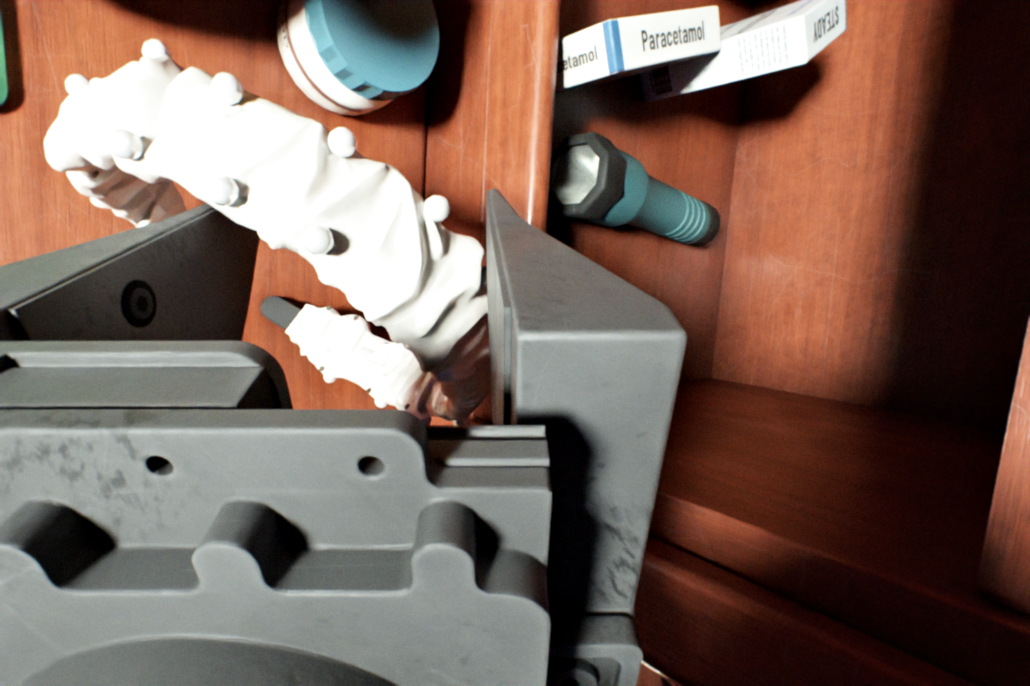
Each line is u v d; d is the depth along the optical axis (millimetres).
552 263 83
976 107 317
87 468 50
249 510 51
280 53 241
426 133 299
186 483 51
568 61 248
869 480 215
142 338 95
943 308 333
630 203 283
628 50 236
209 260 114
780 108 398
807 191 387
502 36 248
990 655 127
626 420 69
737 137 422
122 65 205
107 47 202
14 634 54
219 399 54
